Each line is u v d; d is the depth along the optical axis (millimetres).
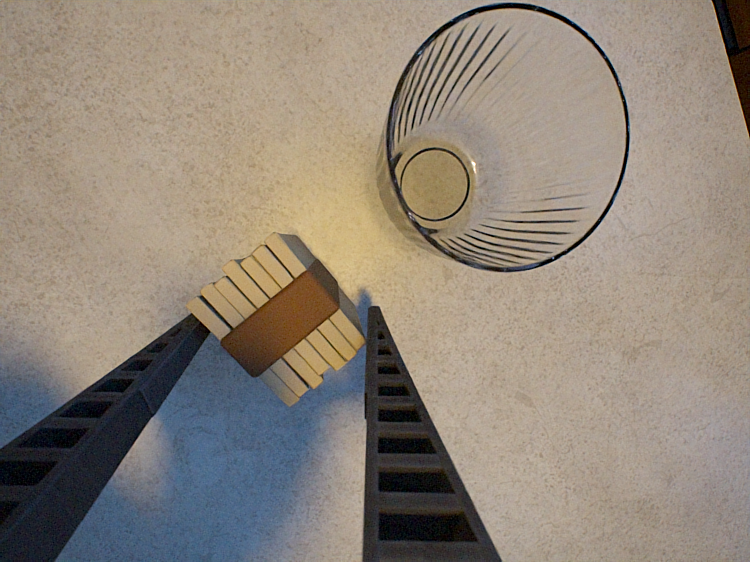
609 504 228
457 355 200
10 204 160
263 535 198
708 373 225
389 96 176
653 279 211
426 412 88
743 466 239
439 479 76
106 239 167
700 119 201
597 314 209
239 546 197
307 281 116
